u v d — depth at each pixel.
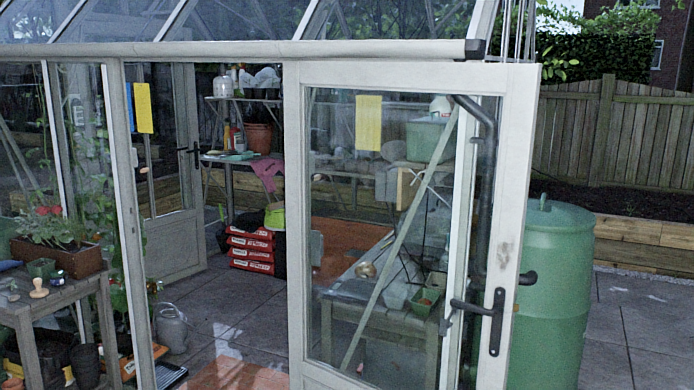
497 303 1.422
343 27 3.631
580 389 2.748
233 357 3.008
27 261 2.336
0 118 2.710
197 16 4.030
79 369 2.347
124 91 2.172
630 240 4.269
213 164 6.399
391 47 1.505
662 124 4.698
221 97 4.117
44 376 2.294
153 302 3.677
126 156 2.239
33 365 2.040
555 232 1.571
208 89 6.768
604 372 2.897
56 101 2.350
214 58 1.890
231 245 4.256
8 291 2.097
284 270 4.082
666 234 4.144
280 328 3.343
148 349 2.507
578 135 5.022
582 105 4.943
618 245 4.319
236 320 3.441
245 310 3.581
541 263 1.597
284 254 4.049
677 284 4.085
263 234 4.116
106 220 2.792
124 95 2.177
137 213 2.322
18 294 2.072
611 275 4.251
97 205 3.103
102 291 2.320
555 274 1.597
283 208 3.996
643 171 4.855
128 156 2.250
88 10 2.446
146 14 2.282
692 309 3.662
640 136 4.797
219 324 3.385
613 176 4.976
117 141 2.205
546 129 5.132
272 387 2.726
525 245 1.609
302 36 1.785
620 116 4.826
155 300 3.708
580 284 1.628
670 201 4.740
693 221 4.296
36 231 2.274
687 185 4.728
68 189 2.464
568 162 5.122
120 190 2.270
